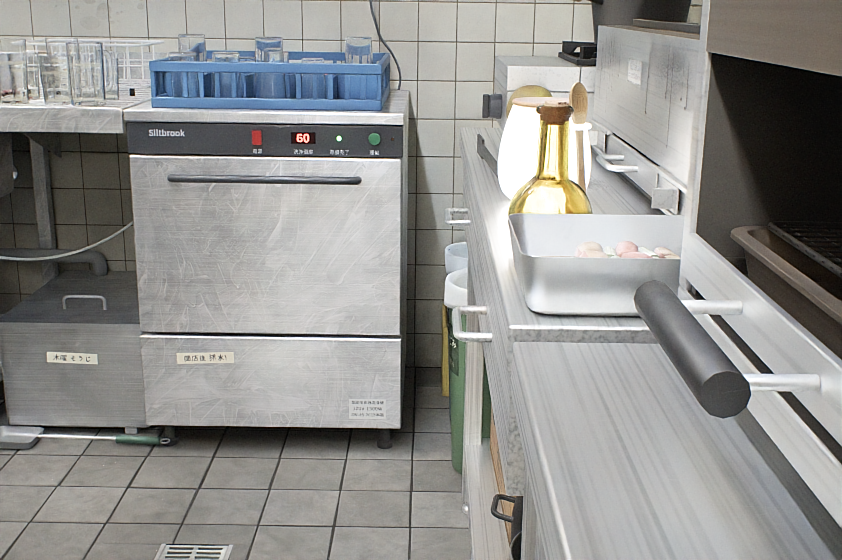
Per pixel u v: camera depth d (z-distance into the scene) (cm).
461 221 158.0
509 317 76.8
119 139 275.0
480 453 200.6
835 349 49.0
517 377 67.0
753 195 64.4
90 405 242.1
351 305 225.1
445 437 246.1
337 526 204.1
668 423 57.7
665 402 60.8
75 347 238.1
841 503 41.0
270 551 194.3
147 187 218.0
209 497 214.8
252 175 213.3
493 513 148.3
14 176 277.0
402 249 224.8
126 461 231.1
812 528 46.4
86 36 267.8
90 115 213.4
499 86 176.0
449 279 220.1
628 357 68.4
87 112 213.2
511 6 265.1
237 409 232.0
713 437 56.0
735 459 53.3
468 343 198.6
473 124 273.5
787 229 62.5
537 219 90.1
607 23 167.2
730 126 63.2
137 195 218.5
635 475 51.3
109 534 199.5
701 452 54.1
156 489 218.1
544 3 265.1
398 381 230.0
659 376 65.0
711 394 41.7
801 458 45.4
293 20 266.3
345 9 265.5
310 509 210.4
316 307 225.3
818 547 44.7
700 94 63.0
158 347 228.0
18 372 239.9
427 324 289.1
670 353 46.7
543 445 54.6
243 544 196.4
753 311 51.7
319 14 265.9
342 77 225.5
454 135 274.6
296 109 217.1
